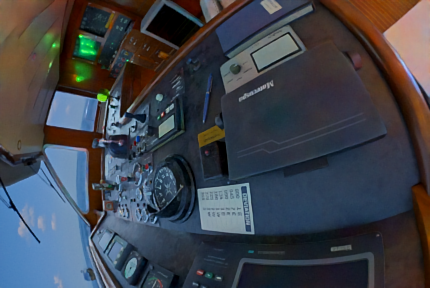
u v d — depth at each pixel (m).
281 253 0.201
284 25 0.263
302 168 0.176
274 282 0.172
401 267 0.063
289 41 0.237
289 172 0.187
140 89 1.182
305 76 0.182
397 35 0.114
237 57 0.323
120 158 0.849
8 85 0.440
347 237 0.148
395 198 0.121
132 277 0.349
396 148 0.128
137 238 0.550
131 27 1.836
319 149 0.157
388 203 0.128
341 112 0.143
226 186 0.338
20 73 0.557
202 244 0.319
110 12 1.512
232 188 0.327
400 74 0.103
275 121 0.206
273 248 0.217
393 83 0.119
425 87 0.092
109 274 0.431
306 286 0.138
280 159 0.190
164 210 0.378
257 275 0.197
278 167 0.190
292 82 0.196
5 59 0.307
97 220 1.812
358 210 0.162
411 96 0.094
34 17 0.419
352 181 0.176
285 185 0.253
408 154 0.112
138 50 2.167
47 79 1.282
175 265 0.334
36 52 0.731
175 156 0.466
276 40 0.256
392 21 0.412
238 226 0.304
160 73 0.585
